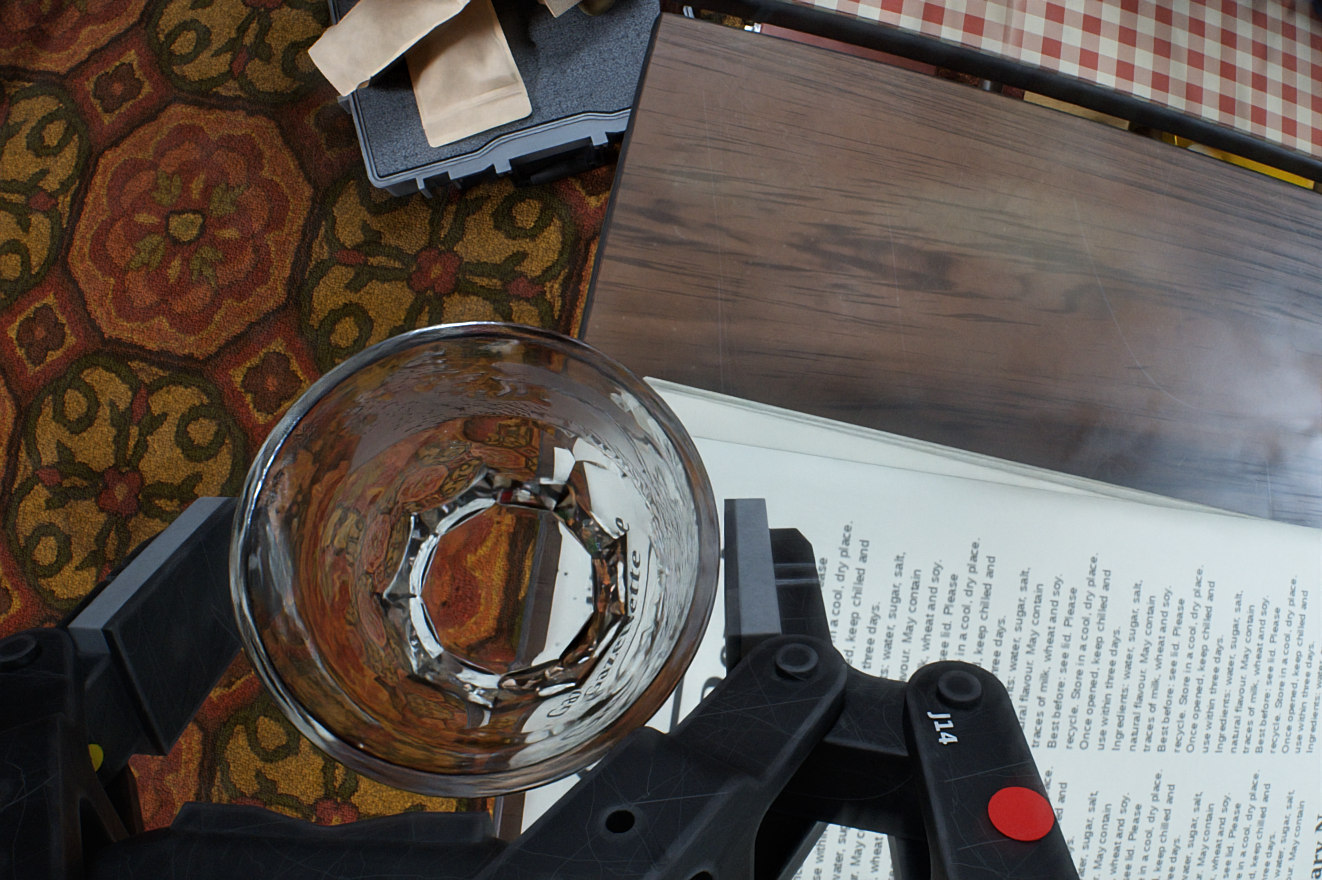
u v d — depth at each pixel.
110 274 0.847
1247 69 0.312
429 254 0.934
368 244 0.920
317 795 0.836
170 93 0.883
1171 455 0.284
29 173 0.833
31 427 0.807
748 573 0.109
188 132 0.885
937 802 0.074
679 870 0.062
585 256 0.972
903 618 0.233
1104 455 0.278
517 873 0.057
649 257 0.255
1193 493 0.284
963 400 0.270
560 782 0.209
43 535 0.797
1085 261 0.285
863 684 0.096
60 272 0.833
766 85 0.269
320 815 0.834
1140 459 0.281
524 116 0.909
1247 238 0.301
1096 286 0.285
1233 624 0.254
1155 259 0.292
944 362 0.271
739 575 0.108
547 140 0.918
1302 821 0.252
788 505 0.230
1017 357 0.276
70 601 0.796
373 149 0.876
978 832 0.071
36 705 0.067
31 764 0.056
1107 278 0.287
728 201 0.262
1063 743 0.238
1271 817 0.250
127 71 0.873
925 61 0.296
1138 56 0.301
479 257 0.946
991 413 0.272
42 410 0.812
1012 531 0.242
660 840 0.062
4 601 0.776
